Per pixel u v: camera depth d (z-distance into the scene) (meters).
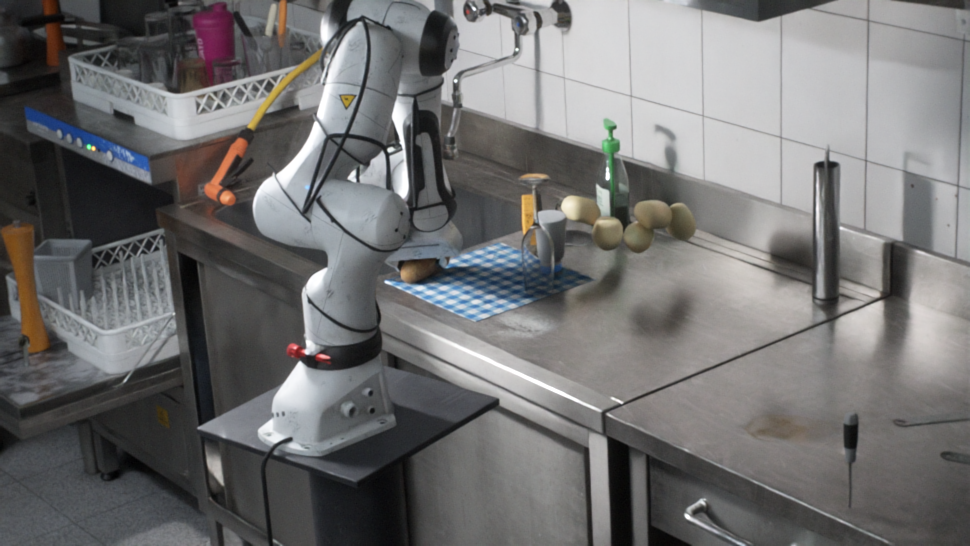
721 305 3.467
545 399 3.192
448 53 3.064
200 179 4.169
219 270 3.984
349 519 3.095
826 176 3.350
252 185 4.213
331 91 2.970
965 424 2.973
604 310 3.474
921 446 2.913
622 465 3.151
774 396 3.099
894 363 3.192
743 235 3.719
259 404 3.152
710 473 2.913
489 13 4.077
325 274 2.968
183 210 4.083
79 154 4.587
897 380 3.131
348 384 3.004
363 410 3.032
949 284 3.348
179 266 4.126
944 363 3.182
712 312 3.440
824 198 3.366
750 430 2.992
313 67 4.322
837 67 3.446
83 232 4.648
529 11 3.932
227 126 4.216
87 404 4.142
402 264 3.647
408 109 3.244
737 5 3.086
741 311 3.437
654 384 3.165
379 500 3.097
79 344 4.288
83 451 4.882
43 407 4.113
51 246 4.571
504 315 3.476
